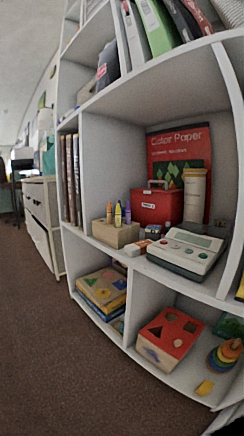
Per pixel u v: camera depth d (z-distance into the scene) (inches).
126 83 10.17
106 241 15.26
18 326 17.94
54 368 11.44
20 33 37.85
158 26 6.23
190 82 8.74
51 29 40.50
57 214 31.12
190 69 7.12
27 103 114.90
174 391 6.67
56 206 30.85
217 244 9.16
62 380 9.69
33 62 62.97
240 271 7.52
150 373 10.33
